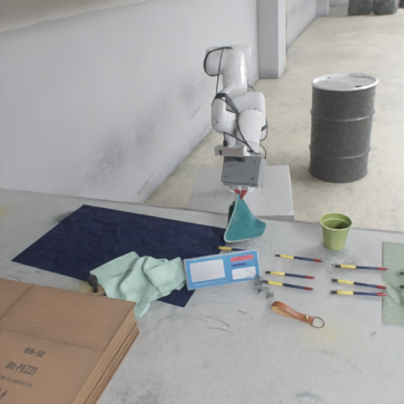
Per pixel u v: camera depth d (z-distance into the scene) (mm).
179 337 972
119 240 1356
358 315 975
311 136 3221
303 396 810
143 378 883
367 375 835
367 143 3084
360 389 810
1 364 841
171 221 1426
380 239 1221
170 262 1146
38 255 1328
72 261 1280
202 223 1397
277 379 848
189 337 969
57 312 958
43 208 1609
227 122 1284
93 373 823
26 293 1029
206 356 917
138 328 986
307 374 851
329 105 2927
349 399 795
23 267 1281
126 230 1405
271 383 842
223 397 825
